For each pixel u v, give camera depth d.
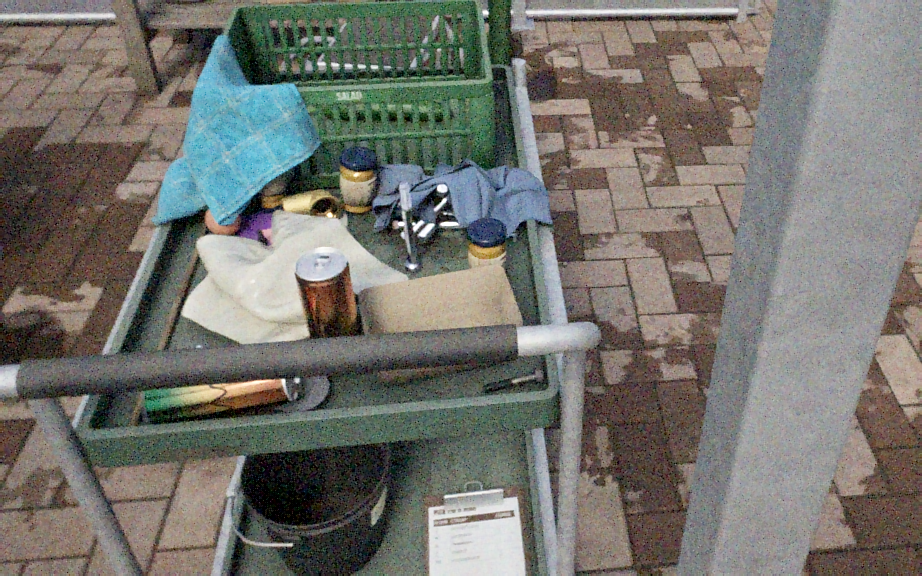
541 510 1.446
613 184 2.568
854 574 1.569
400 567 1.348
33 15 3.229
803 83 0.272
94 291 2.101
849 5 0.246
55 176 2.487
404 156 1.247
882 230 0.299
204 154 1.125
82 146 2.621
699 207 2.488
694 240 2.361
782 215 0.296
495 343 0.704
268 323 1.026
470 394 0.953
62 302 2.065
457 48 1.475
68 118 2.751
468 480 1.484
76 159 2.563
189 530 1.588
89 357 0.670
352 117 1.196
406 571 1.343
